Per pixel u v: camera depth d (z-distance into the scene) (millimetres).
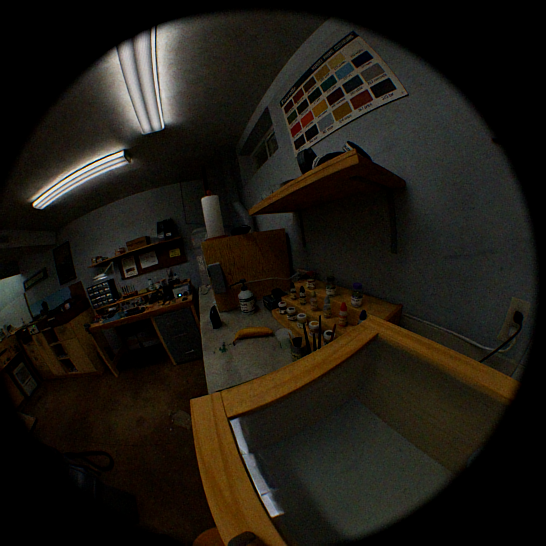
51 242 952
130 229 1650
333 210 559
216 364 471
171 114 560
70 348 1019
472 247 146
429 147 150
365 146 317
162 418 901
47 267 1030
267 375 153
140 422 804
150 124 529
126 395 1073
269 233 870
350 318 429
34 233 573
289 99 446
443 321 247
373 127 254
